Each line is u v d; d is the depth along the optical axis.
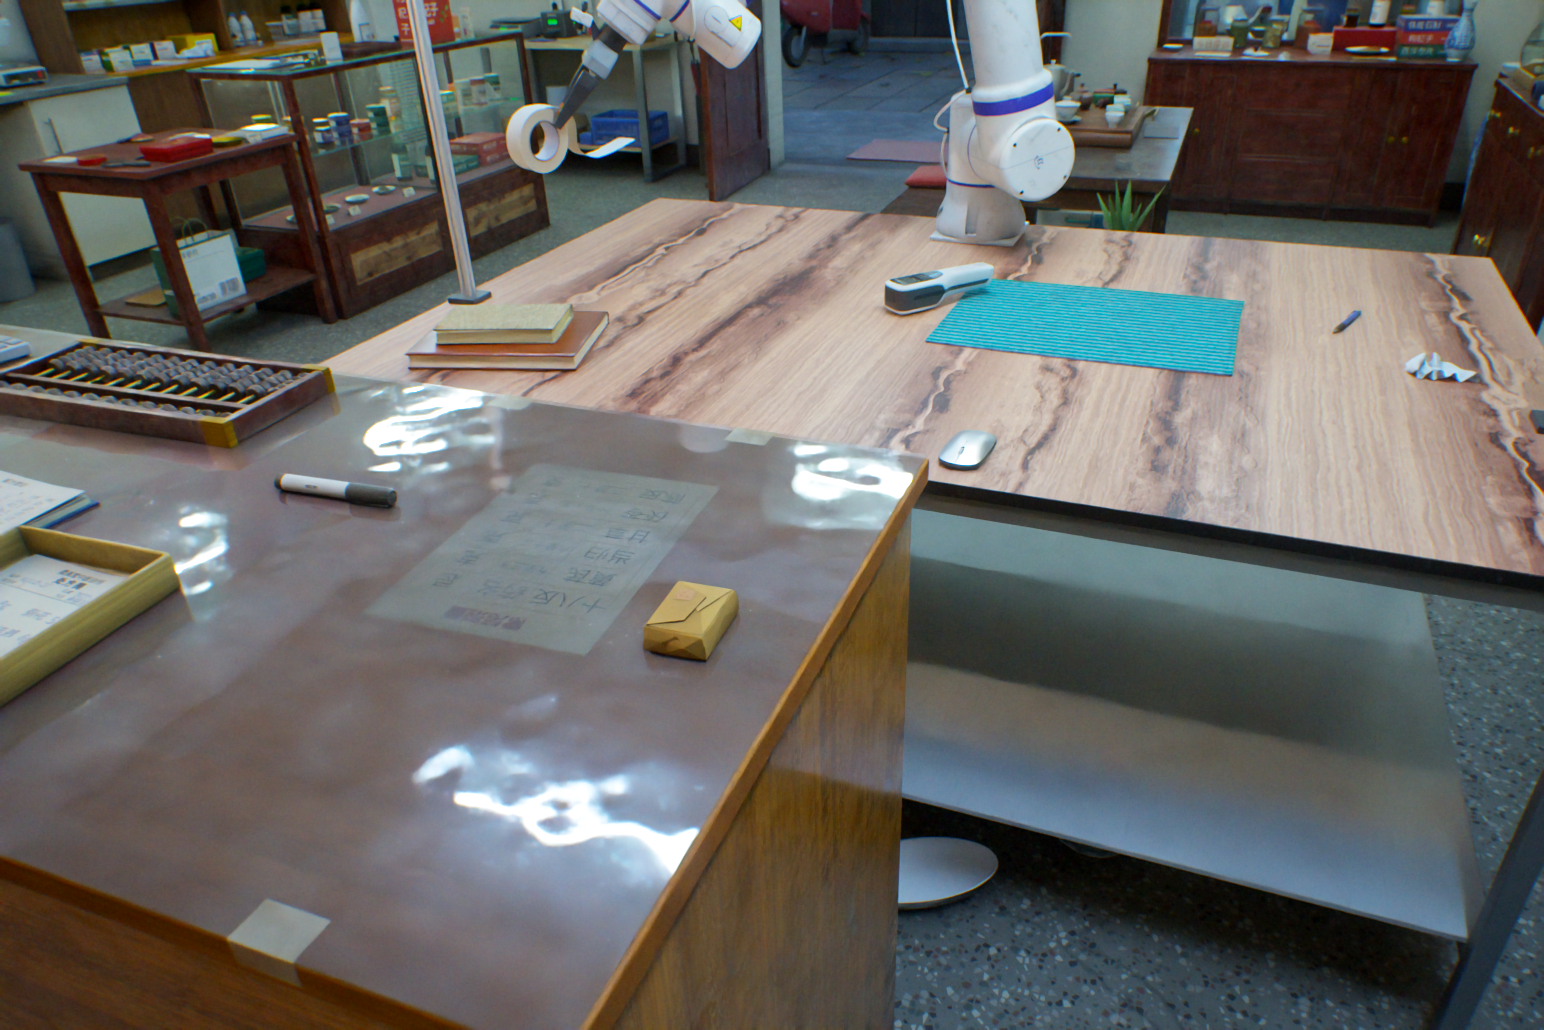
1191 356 1.710
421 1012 0.566
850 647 0.970
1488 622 2.461
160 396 1.237
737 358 1.762
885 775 1.210
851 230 2.441
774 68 6.695
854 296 2.027
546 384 1.685
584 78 1.833
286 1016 0.634
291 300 4.583
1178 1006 1.630
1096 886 1.831
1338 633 2.061
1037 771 1.754
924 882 1.839
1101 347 1.754
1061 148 2.069
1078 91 3.992
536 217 5.673
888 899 1.352
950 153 2.290
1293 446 1.432
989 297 1.990
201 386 1.282
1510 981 1.653
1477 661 2.338
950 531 2.431
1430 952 1.701
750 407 1.587
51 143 4.791
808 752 0.895
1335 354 1.714
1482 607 2.513
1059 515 1.340
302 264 4.462
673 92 6.813
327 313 4.452
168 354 1.359
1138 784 1.723
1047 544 2.371
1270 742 1.800
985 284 1.988
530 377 1.712
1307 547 1.230
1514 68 4.785
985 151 2.112
